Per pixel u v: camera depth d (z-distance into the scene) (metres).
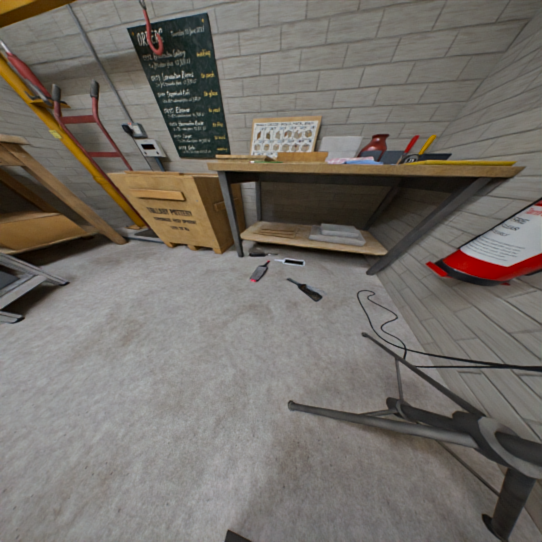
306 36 0.616
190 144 1.036
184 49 0.706
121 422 0.382
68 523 0.272
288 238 1.030
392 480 0.319
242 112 0.850
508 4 0.490
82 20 0.711
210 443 0.356
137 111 0.959
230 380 0.466
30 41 0.807
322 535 0.268
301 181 1.033
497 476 0.326
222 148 1.012
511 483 0.201
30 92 0.893
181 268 1.005
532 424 0.310
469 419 0.211
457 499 0.302
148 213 0.981
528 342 0.341
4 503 0.286
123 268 0.987
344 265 1.093
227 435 0.368
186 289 0.825
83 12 0.691
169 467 0.326
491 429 0.196
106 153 0.965
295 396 0.436
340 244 0.961
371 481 0.317
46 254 1.123
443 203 0.571
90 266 0.998
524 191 0.410
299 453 0.347
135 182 0.797
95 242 1.332
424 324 0.589
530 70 0.467
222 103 0.835
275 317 0.677
